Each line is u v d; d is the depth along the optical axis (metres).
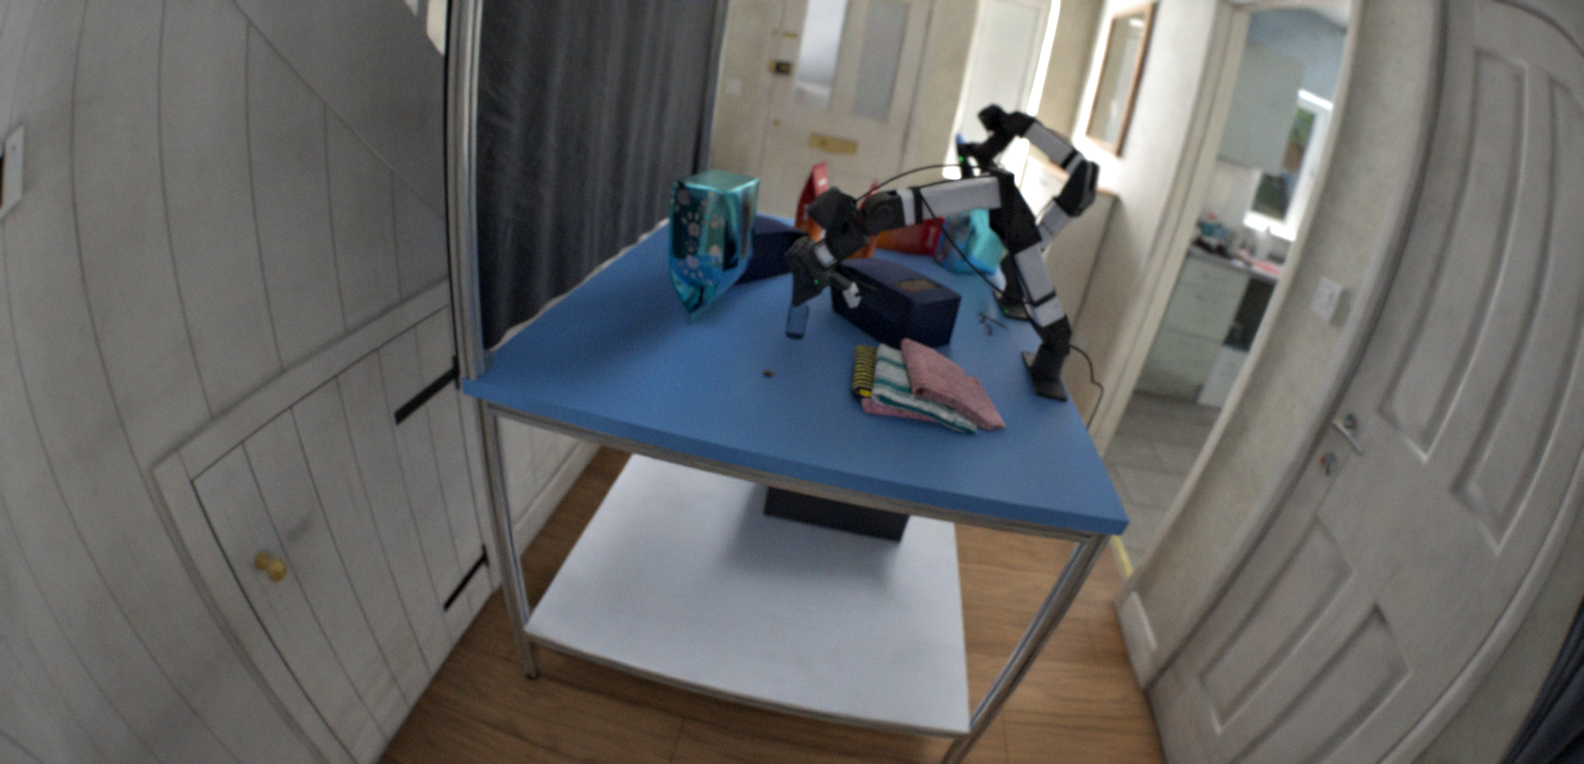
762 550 1.547
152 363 0.480
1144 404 3.197
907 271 1.354
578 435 0.928
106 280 0.391
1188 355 3.163
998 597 1.781
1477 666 0.401
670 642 1.236
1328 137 1.119
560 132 1.093
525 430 1.584
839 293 1.403
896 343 1.251
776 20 3.330
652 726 1.242
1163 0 2.163
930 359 1.099
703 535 1.562
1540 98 0.380
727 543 1.550
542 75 0.963
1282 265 3.317
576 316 1.174
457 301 0.852
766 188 3.771
